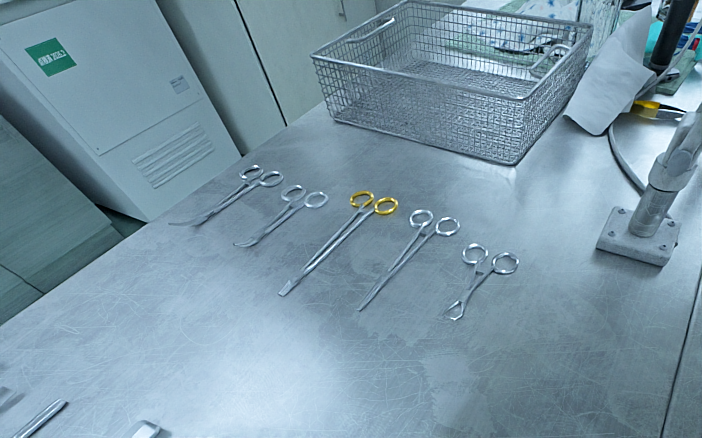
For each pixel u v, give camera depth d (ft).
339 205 1.107
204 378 0.802
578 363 0.795
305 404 0.762
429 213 1.059
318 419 0.743
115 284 0.960
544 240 1.001
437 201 1.104
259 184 1.171
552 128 1.304
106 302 0.927
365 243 1.015
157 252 1.020
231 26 4.418
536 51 1.618
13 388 0.802
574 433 0.713
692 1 1.254
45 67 3.807
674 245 0.924
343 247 1.009
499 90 1.450
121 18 4.156
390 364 0.807
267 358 0.824
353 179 1.176
